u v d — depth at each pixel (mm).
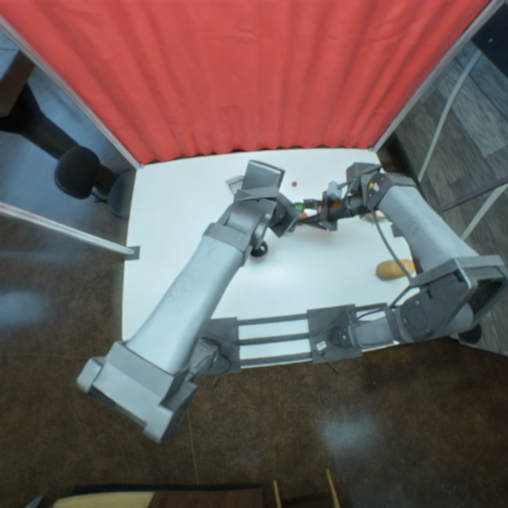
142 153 663
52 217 1592
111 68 335
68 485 1022
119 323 1340
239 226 212
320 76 435
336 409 1176
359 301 572
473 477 1010
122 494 929
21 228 1573
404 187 244
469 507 975
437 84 1067
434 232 186
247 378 1245
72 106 2073
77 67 323
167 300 151
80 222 1566
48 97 2178
